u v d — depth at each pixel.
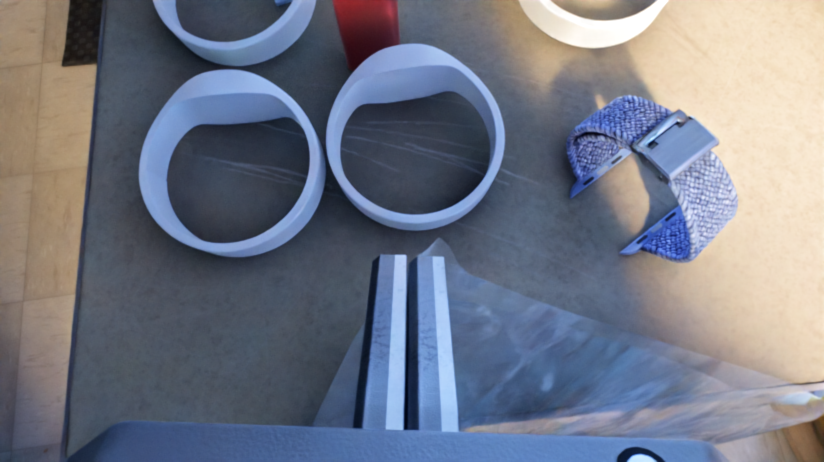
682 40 0.244
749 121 0.231
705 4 0.250
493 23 0.249
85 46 1.329
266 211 0.223
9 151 1.253
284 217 0.222
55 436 1.061
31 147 1.255
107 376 0.204
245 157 0.231
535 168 0.227
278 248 0.218
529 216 0.220
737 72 0.239
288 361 0.204
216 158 0.231
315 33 0.249
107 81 0.244
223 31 0.251
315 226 0.221
